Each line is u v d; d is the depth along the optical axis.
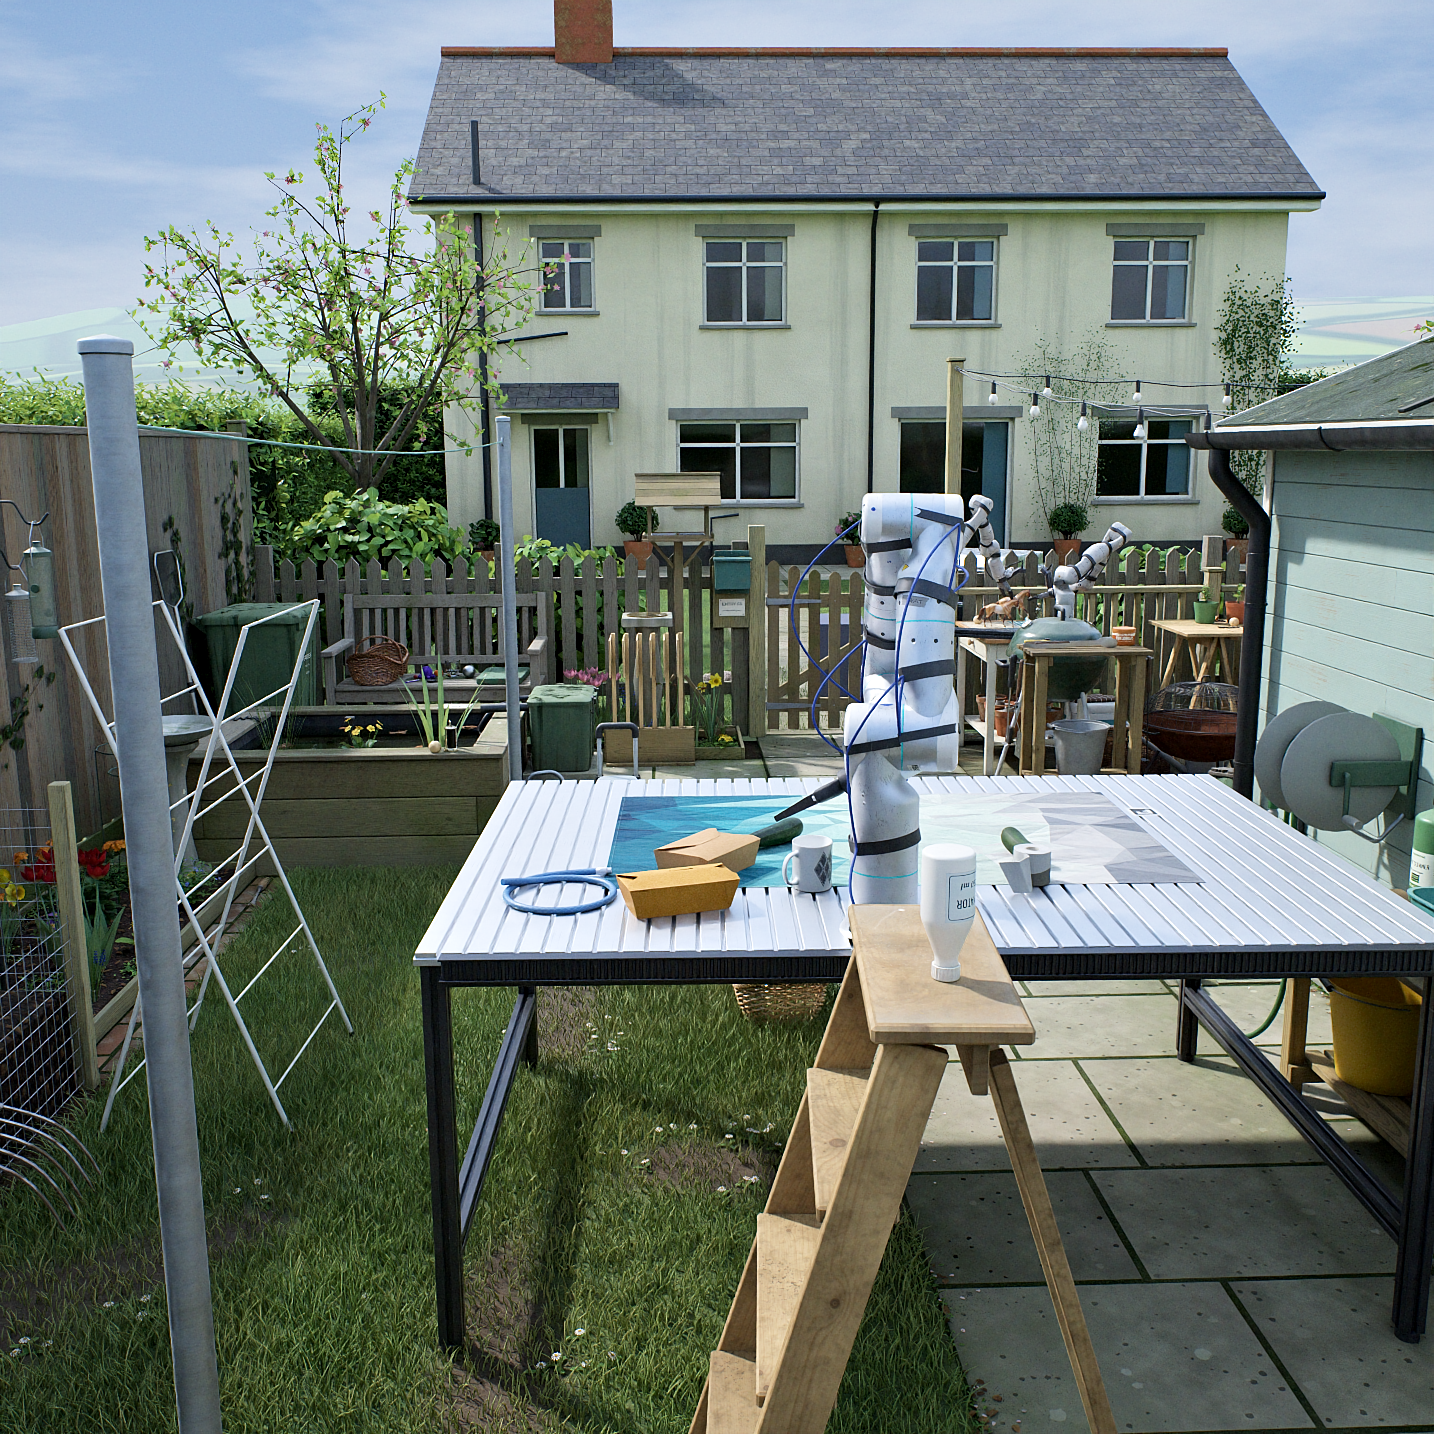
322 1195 3.202
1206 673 7.339
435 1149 2.551
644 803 3.487
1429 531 3.731
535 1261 2.935
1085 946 2.499
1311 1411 2.463
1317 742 3.794
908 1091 1.466
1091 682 6.573
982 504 7.157
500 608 8.015
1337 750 3.801
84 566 5.637
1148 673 6.240
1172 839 3.137
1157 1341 2.657
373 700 7.547
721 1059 3.810
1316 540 4.368
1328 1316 2.729
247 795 3.912
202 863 5.200
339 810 5.573
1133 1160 3.330
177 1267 1.602
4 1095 3.336
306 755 5.523
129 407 1.433
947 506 2.474
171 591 6.628
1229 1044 3.512
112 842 5.139
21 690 5.090
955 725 2.424
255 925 4.930
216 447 7.339
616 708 7.511
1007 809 3.402
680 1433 2.380
